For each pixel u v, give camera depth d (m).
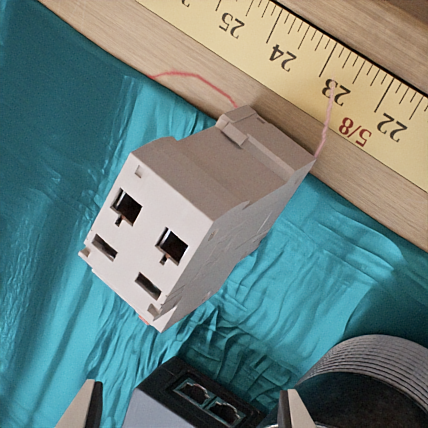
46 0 0.379
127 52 0.364
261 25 0.328
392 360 0.313
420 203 0.316
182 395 0.377
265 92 0.336
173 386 0.381
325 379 0.304
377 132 0.316
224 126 0.322
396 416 0.284
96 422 0.207
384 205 0.323
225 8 0.334
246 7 0.329
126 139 0.377
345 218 0.332
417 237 0.320
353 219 0.331
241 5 0.330
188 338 0.392
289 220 0.346
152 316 0.288
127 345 0.413
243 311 0.371
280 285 0.357
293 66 0.326
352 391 0.292
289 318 0.360
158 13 0.351
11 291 0.446
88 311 0.420
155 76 0.360
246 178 0.304
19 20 0.389
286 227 0.347
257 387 0.379
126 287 0.291
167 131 0.364
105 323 0.417
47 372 0.449
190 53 0.348
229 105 0.346
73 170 0.399
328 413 0.279
